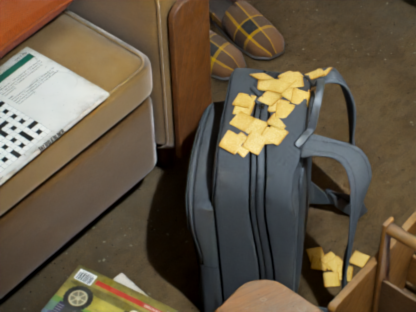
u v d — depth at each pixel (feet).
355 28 9.211
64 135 6.543
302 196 6.489
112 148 7.129
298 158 6.314
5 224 6.597
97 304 6.499
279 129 6.374
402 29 9.204
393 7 9.398
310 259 7.558
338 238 7.691
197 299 7.337
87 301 6.514
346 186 8.019
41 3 6.894
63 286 6.588
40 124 6.458
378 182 8.046
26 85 6.683
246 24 8.949
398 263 6.624
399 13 9.344
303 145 6.339
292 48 9.039
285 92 6.562
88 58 6.927
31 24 6.864
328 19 9.289
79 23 7.210
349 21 9.272
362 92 8.688
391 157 8.215
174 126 7.565
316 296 7.356
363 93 8.681
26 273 7.001
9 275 6.863
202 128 6.810
